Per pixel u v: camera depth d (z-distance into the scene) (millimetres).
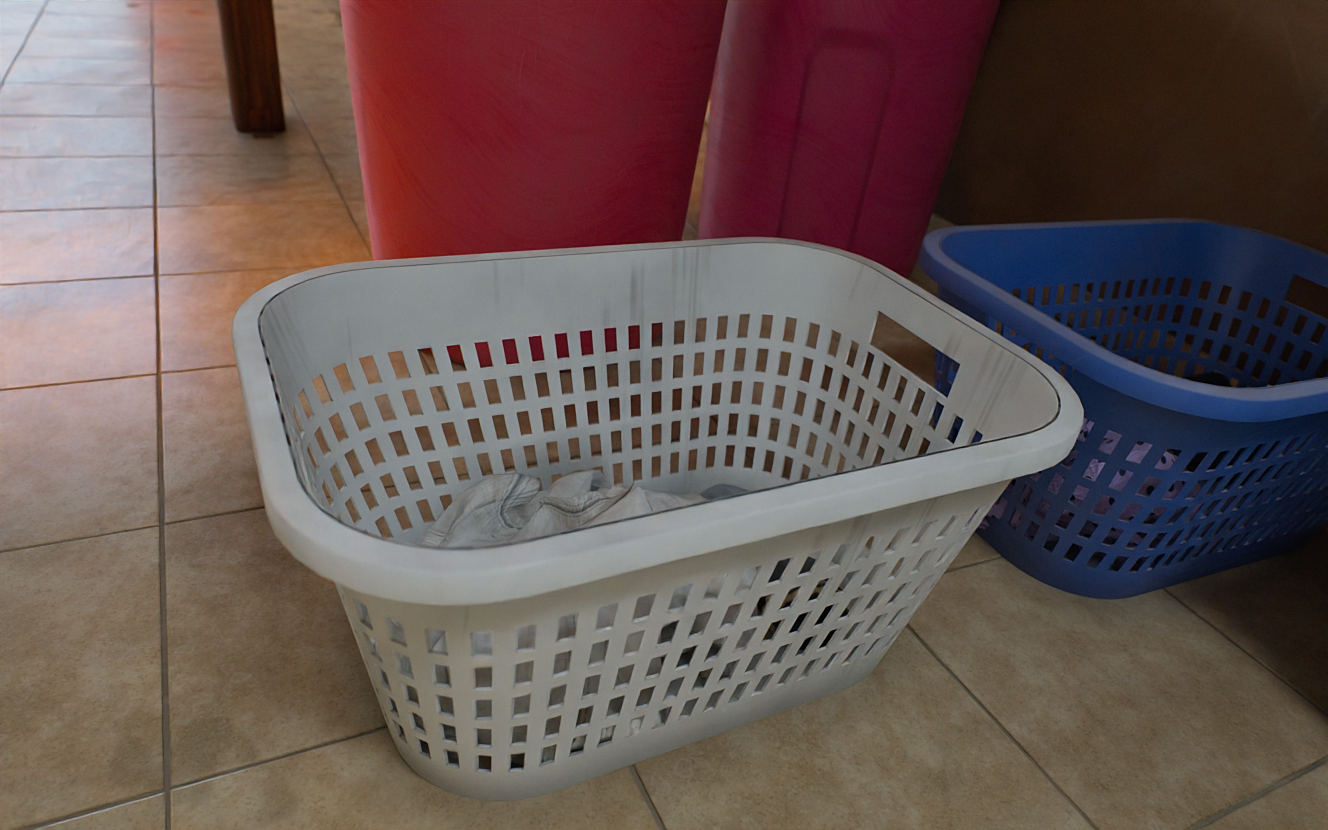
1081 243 1049
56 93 1979
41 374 1004
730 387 900
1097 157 1410
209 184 1595
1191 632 859
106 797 584
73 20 2674
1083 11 1395
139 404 977
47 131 1745
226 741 630
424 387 749
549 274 765
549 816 611
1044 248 1026
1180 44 1267
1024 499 882
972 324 742
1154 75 1308
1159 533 892
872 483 517
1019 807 663
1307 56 1126
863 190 1414
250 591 757
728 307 865
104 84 2093
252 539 812
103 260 1275
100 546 782
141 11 2918
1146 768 710
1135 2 1318
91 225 1378
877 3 1256
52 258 1262
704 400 892
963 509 621
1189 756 726
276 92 1879
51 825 564
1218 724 760
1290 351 1195
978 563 915
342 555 414
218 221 1452
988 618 840
